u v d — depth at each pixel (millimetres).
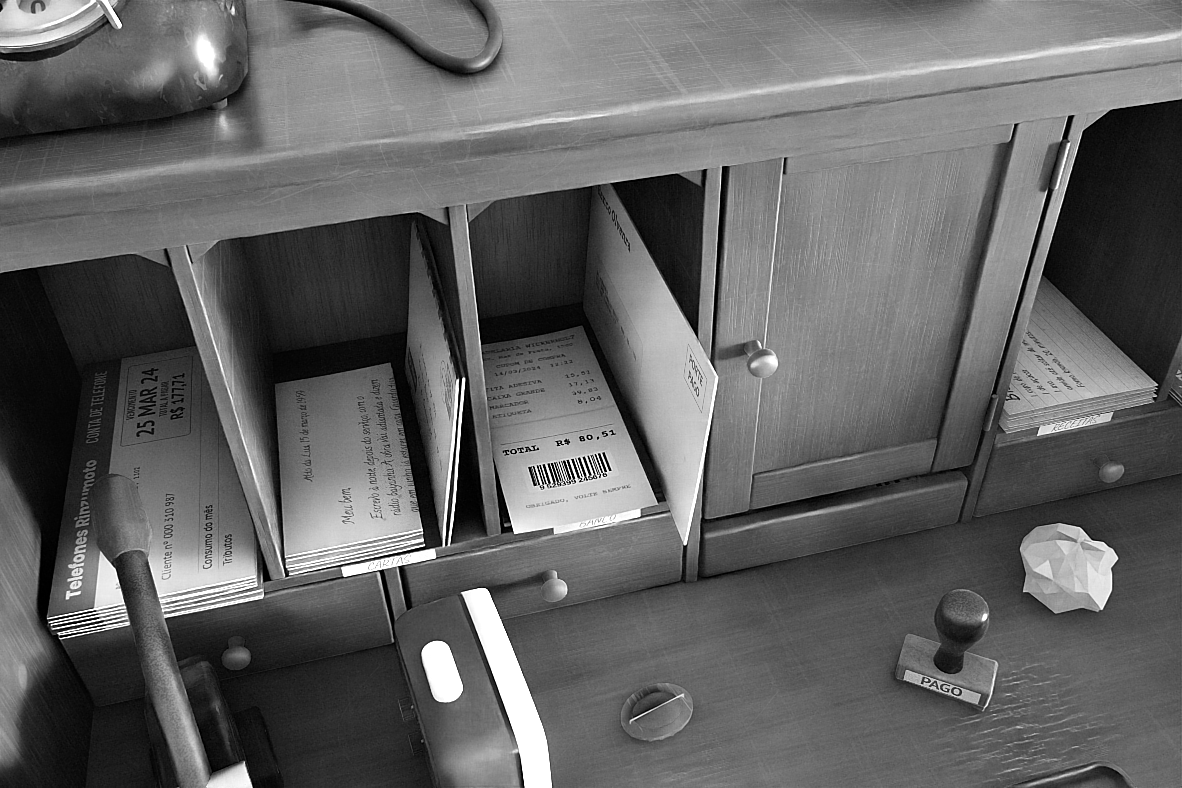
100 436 645
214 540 580
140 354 710
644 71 439
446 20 484
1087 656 625
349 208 421
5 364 573
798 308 560
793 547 675
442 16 488
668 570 660
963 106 463
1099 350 693
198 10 405
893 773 572
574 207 723
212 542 579
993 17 474
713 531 650
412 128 405
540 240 733
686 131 437
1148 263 661
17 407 579
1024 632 639
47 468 610
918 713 599
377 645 636
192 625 588
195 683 512
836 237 538
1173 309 647
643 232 618
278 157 395
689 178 493
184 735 456
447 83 434
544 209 719
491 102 420
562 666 627
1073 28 463
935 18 474
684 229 540
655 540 640
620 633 644
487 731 504
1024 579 669
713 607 658
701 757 581
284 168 398
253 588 569
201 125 410
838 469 642
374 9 480
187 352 705
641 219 617
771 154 453
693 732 593
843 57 445
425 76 440
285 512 601
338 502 605
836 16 478
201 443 638
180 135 405
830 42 457
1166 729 588
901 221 542
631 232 636
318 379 688
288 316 720
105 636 577
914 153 515
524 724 507
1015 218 555
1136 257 670
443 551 601
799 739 588
